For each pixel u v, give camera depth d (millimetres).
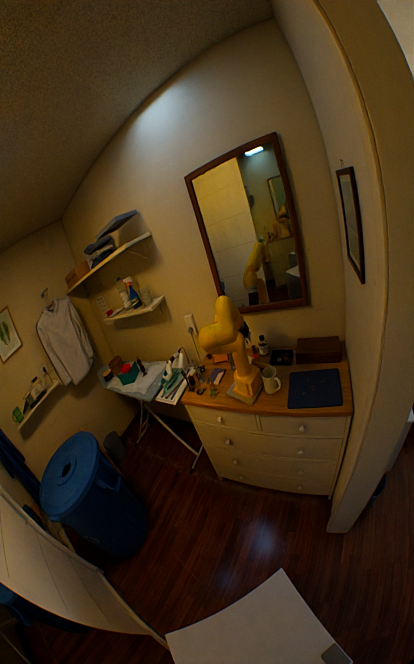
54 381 1674
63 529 1373
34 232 1538
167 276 1448
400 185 195
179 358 1490
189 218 1164
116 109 830
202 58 655
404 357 310
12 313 1346
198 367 1354
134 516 1287
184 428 2264
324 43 180
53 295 1777
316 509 1040
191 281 1366
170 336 1721
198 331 1537
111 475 1234
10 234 1133
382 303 317
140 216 1323
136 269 1573
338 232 792
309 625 205
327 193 742
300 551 866
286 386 975
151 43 470
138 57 524
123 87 681
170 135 960
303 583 679
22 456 1219
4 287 1260
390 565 379
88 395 2085
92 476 1013
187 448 2019
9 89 209
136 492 1741
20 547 401
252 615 309
